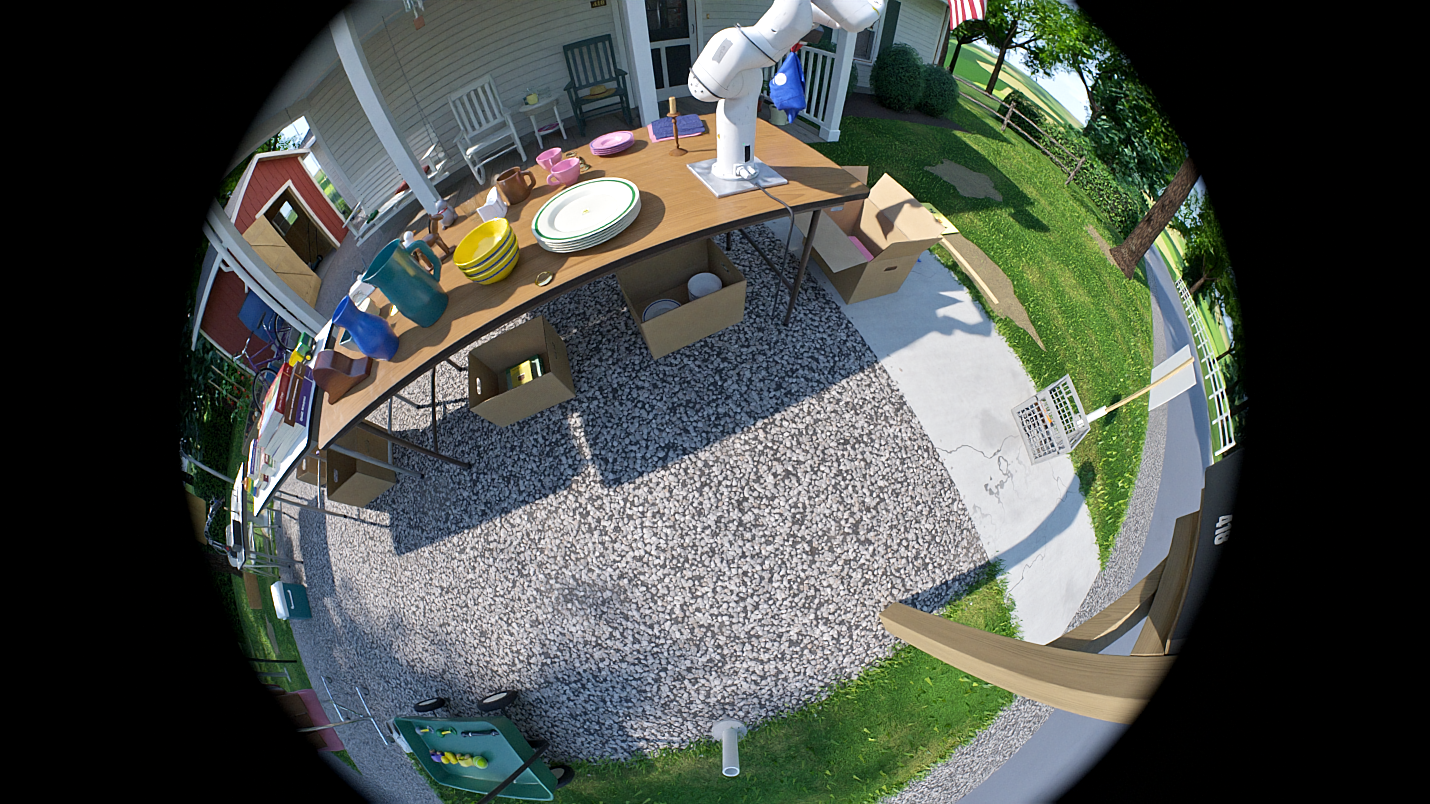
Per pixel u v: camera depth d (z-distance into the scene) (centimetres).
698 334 133.3
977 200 200.5
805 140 224.7
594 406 126.6
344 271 216.5
